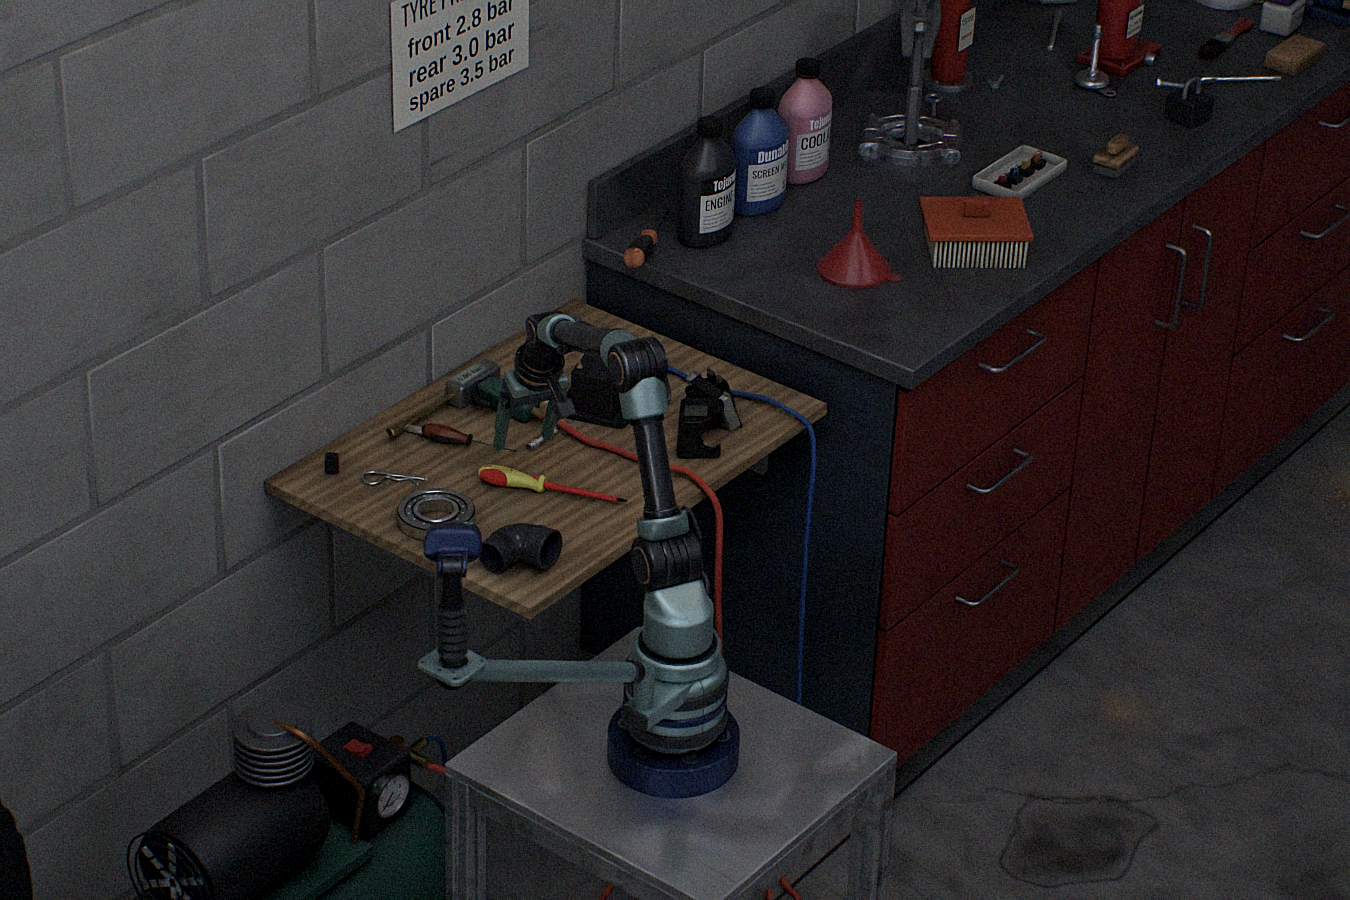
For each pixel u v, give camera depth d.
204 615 4.375
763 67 5.086
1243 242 5.409
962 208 4.822
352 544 4.608
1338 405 6.226
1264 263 5.526
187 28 3.917
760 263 4.771
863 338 4.582
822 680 4.915
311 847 4.227
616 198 4.824
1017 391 4.862
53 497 4.024
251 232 4.159
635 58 4.766
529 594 4.150
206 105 3.997
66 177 3.835
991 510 4.942
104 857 4.388
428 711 4.945
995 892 4.885
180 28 3.906
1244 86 5.392
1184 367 5.394
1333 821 5.076
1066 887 4.903
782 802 3.965
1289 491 5.940
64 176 3.831
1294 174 5.490
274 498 4.409
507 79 4.512
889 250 4.824
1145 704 5.330
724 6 4.923
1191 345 5.384
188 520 4.269
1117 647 5.473
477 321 4.668
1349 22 5.611
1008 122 5.235
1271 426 5.852
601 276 4.842
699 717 3.929
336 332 4.392
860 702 4.882
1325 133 5.540
